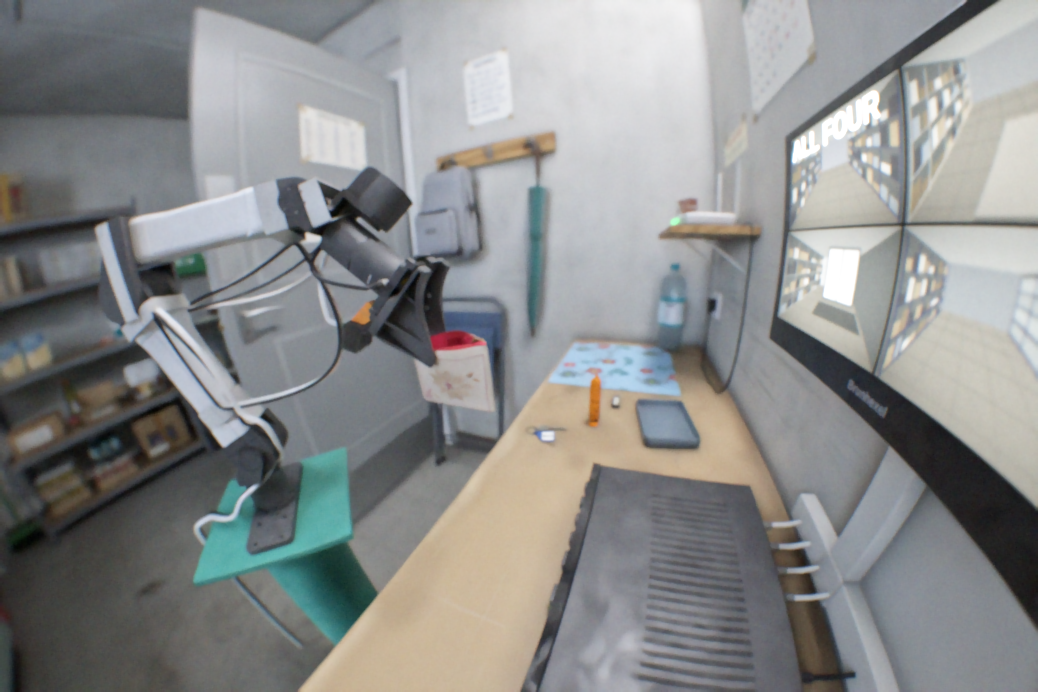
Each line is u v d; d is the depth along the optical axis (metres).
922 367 0.109
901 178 0.113
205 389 0.276
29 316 0.687
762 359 0.519
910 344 0.120
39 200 0.628
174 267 0.278
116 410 1.081
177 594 0.695
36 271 0.698
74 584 0.503
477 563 0.338
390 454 1.392
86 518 0.843
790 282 0.295
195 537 0.978
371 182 0.311
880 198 0.137
